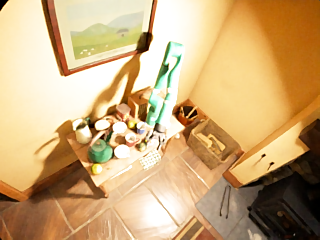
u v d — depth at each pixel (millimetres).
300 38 1289
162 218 1800
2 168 1102
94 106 1355
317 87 1359
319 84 1336
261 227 1938
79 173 1873
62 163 1626
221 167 2311
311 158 1631
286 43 1393
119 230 1645
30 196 1596
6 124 906
